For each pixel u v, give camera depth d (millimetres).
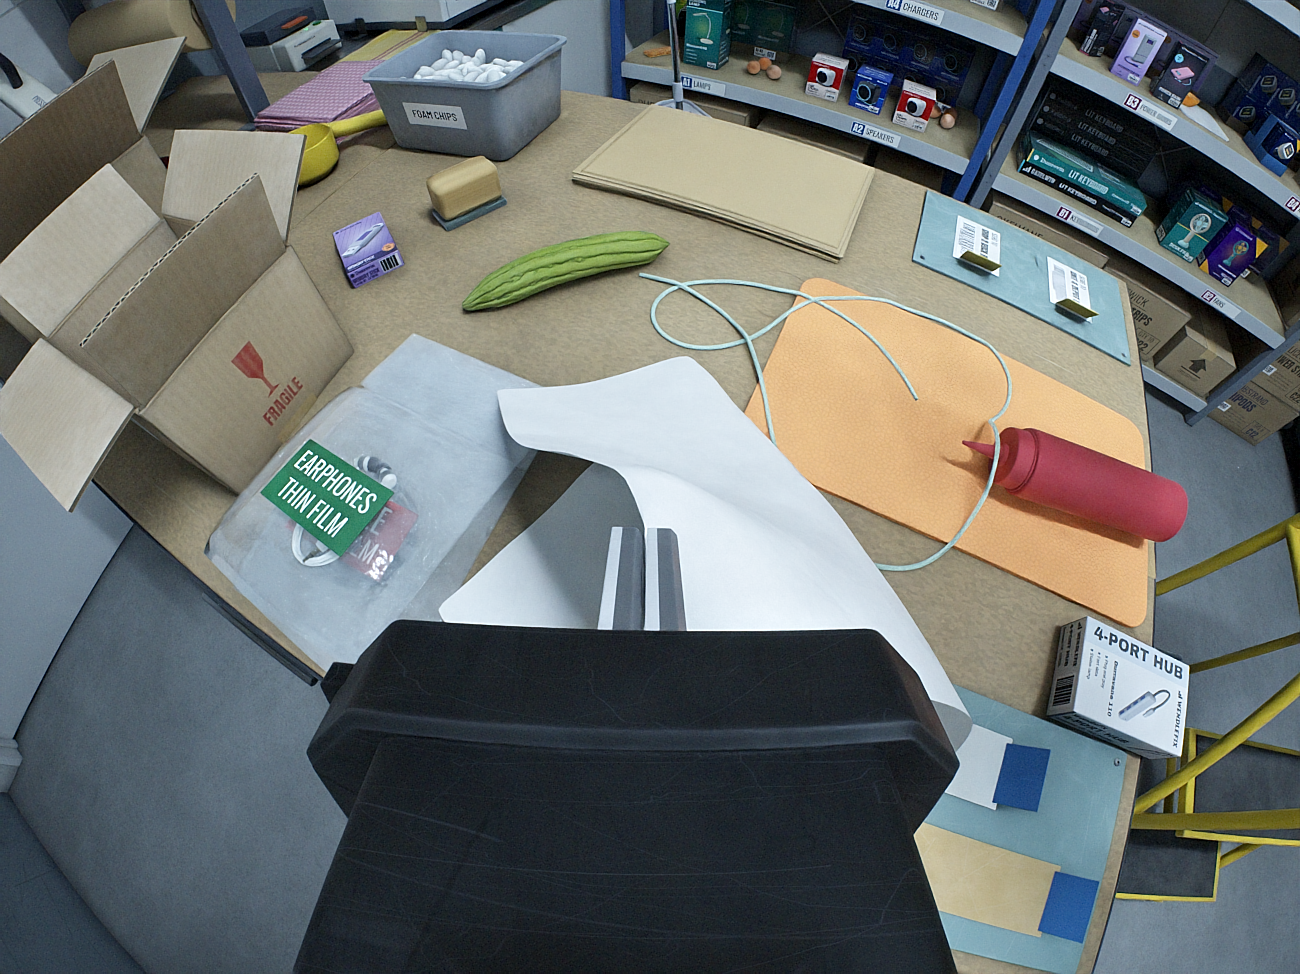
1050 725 302
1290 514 1360
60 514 1001
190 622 1139
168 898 833
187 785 961
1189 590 1232
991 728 303
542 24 1147
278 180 304
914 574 354
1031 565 353
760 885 57
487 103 487
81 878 808
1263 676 1101
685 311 454
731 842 62
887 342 441
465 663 85
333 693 94
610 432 333
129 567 1192
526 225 507
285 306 340
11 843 735
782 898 56
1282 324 1146
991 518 369
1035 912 247
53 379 266
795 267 486
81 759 945
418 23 921
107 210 310
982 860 265
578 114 619
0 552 848
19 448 243
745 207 507
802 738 75
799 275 481
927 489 378
